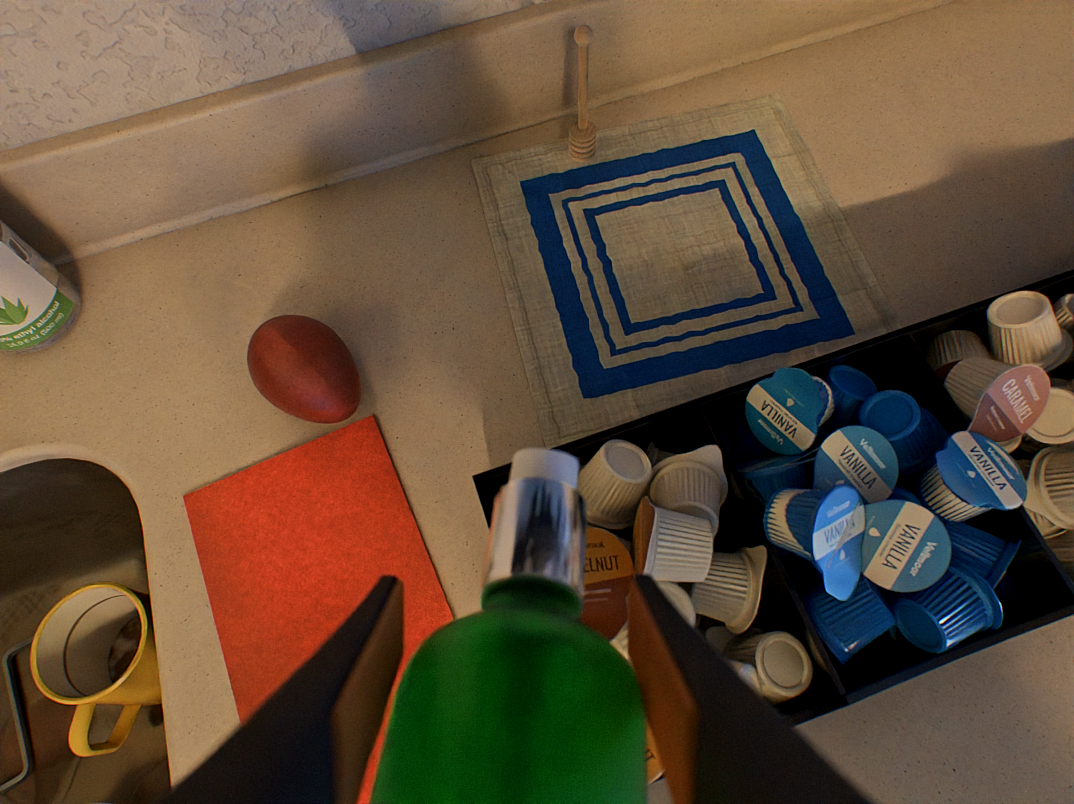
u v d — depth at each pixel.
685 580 0.289
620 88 0.580
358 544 0.435
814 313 0.493
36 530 0.561
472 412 0.473
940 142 0.553
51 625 0.533
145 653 0.520
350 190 0.555
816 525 0.274
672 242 0.522
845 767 0.379
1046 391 0.313
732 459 0.353
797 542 0.284
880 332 0.485
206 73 0.469
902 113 0.567
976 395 0.313
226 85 0.481
